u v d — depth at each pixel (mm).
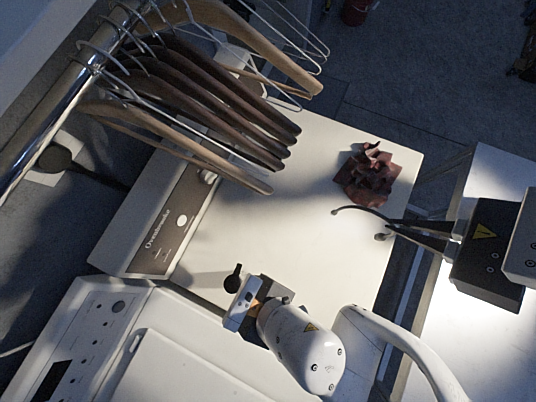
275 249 678
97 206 636
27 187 459
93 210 629
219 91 360
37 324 613
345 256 665
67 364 523
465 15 1985
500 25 1942
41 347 485
